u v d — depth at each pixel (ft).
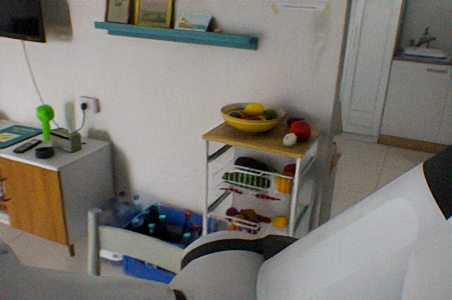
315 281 0.902
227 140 5.524
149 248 3.427
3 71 8.361
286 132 5.899
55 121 8.244
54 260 7.487
